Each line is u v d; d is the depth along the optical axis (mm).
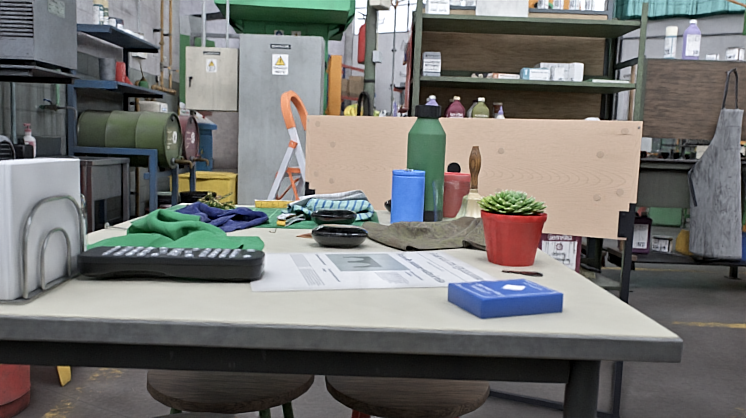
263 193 6020
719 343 2906
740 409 2158
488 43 3795
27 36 2702
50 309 542
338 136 2321
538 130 2032
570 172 2003
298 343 527
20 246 560
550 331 530
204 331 526
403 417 1031
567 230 2022
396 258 831
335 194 1211
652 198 3899
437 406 1045
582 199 1995
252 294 619
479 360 591
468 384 1147
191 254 666
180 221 867
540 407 2116
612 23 3359
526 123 2045
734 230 3653
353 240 894
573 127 1988
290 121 4233
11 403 1895
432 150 1228
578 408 591
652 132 3800
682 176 3884
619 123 1934
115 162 3737
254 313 552
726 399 2243
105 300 577
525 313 576
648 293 3883
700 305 3623
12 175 542
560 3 3836
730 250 3660
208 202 1255
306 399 2112
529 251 810
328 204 1187
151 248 693
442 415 1039
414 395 1088
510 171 2079
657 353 528
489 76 3524
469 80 3391
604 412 2024
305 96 5923
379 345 527
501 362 591
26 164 566
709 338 2980
